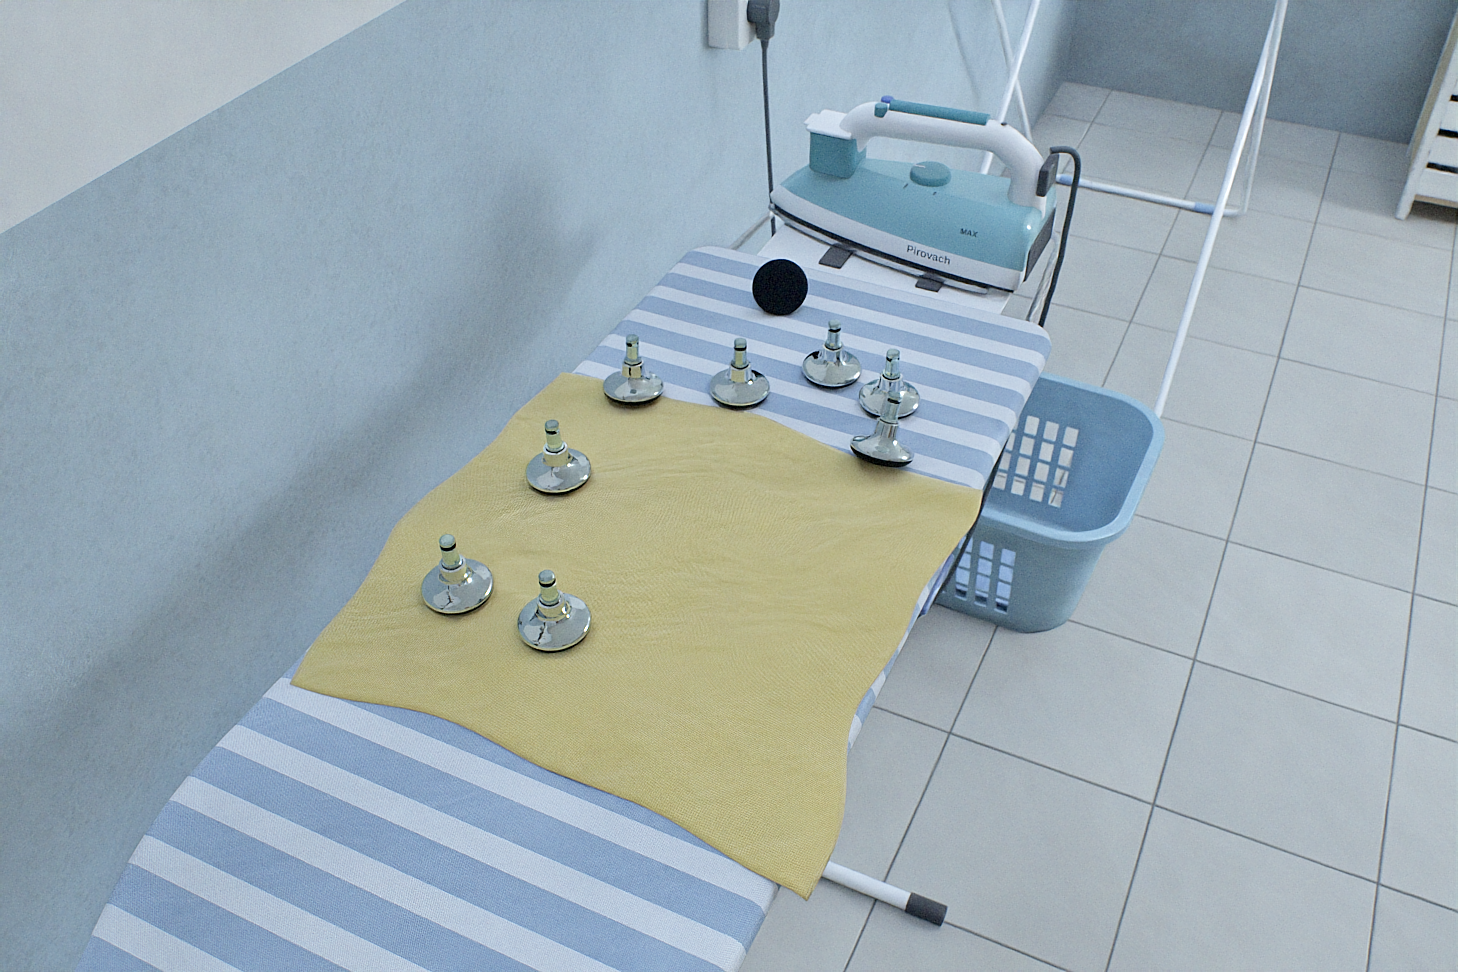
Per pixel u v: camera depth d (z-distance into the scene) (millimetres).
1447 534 2308
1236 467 2448
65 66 792
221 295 966
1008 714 2010
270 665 1143
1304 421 2551
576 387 1137
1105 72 3663
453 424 1305
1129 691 2043
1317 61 3406
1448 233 3087
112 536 934
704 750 844
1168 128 3503
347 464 1164
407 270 1164
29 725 912
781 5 1754
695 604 941
